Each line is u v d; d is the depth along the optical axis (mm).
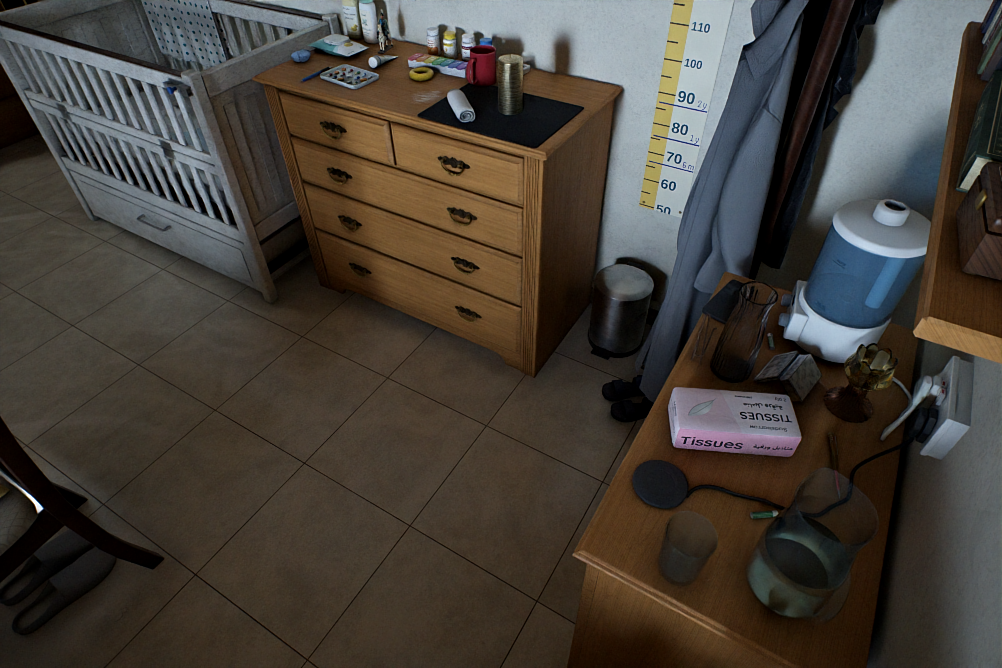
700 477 1052
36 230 2965
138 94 2123
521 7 1908
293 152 2158
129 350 2352
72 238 2910
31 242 2891
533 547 1743
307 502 1860
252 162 2205
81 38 2693
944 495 865
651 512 1005
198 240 2545
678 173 1965
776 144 1350
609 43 1831
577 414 2088
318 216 2308
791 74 1265
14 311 2530
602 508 1014
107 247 2851
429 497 1865
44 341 2396
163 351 2345
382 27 2087
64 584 1625
